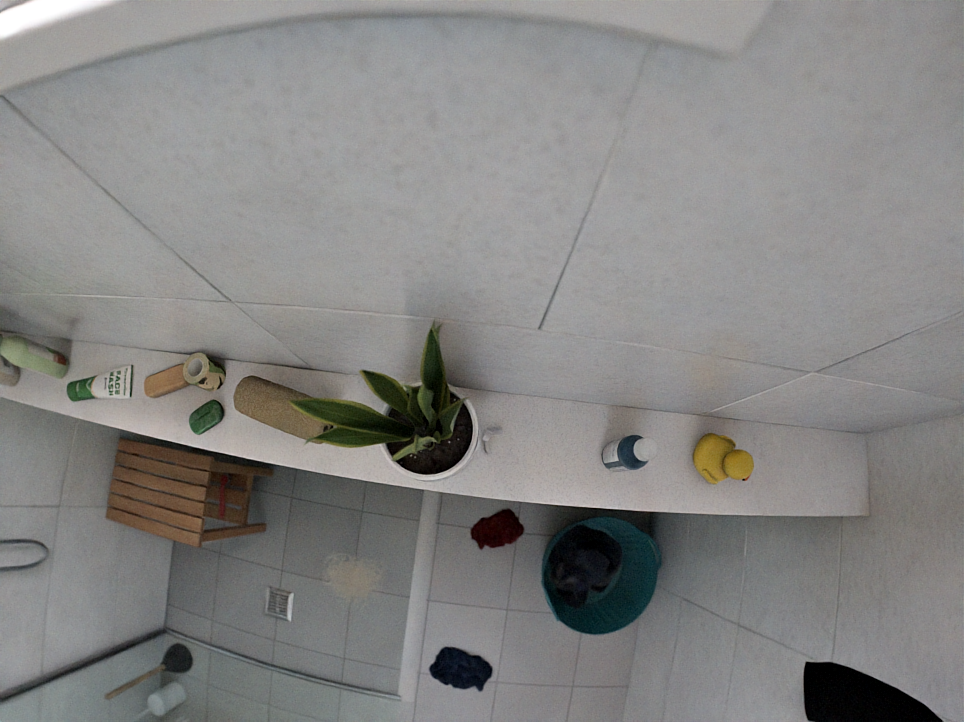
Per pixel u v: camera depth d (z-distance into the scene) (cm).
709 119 11.8
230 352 54.9
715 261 20.2
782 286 20.7
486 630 134.1
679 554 115.4
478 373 49.3
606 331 32.2
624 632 132.0
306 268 27.9
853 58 7.8
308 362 54.6
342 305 34.0
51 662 78.1
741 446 54.0
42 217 21.2
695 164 14.1
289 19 8.6
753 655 69.9
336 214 21.3
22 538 74.6
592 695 125.7
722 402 47.4
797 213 14.9
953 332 19.5
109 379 56.9
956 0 5.2
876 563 46.3
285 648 132.1
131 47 8.8
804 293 20.8
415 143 15.7
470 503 146.7
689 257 20.4
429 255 24.8
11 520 71.7
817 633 54.6
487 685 128.2
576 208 18.5
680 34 7.8
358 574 140.1
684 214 17.2
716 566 94.0
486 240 22.4
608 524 134.4
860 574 49.0
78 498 95.2
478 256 24.2
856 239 15.0
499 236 21.9
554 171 16.3
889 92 8.2
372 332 39.8
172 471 106.5
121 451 114.1
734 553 87.5
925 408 36.4
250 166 17.4
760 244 17.7
